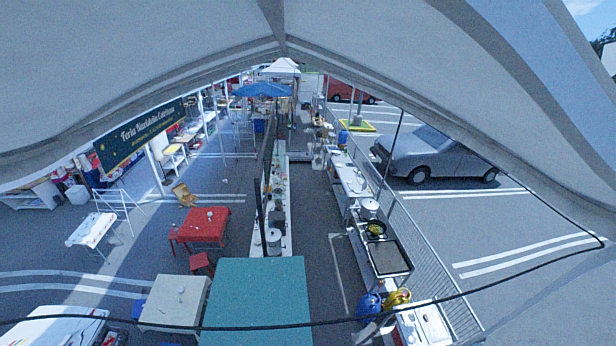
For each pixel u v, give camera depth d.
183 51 0.613
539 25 0.117
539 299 1.066
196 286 2.269
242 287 1.175
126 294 2.570
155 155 4.635
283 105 10.272
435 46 0.336
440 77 0.533
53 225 3.359
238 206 4.671
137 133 2.230
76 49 0.237
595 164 0.258
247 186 5.385
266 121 10.515
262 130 8.709
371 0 0.269
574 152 0.394
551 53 0.130
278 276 1.264
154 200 4.572
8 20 0.160
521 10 0.110
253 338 0.934
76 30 0.198
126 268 2.952
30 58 0.216
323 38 0.753
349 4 0.316
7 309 2.068
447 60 0.374
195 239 2.979
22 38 0.182
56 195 3.843
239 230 4.044
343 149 5.738
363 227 3.354
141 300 2.196
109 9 0.189
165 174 5.541
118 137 1.892
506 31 0.120
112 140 1.800
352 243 3.746
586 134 0.189
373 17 0.333
